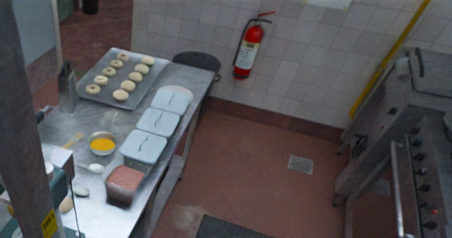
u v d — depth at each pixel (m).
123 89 1.842
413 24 2.219
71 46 4.118
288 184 2.727
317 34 2.524
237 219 2.492
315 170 2.835
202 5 2.694
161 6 2.823
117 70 2.006
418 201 1.623
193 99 1.836
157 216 2.209
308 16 2.466
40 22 3.152
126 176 1.360
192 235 2.394
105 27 4.467
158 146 1.429
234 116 3.285
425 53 2.159
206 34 2.841
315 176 2.791
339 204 2.550
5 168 0.468
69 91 1.641
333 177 2.787
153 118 1.551
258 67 2.865
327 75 2.697
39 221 0.549
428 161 1.652
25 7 2.907
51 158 0.924
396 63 2.162
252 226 2.454
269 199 2.622
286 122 3.117
